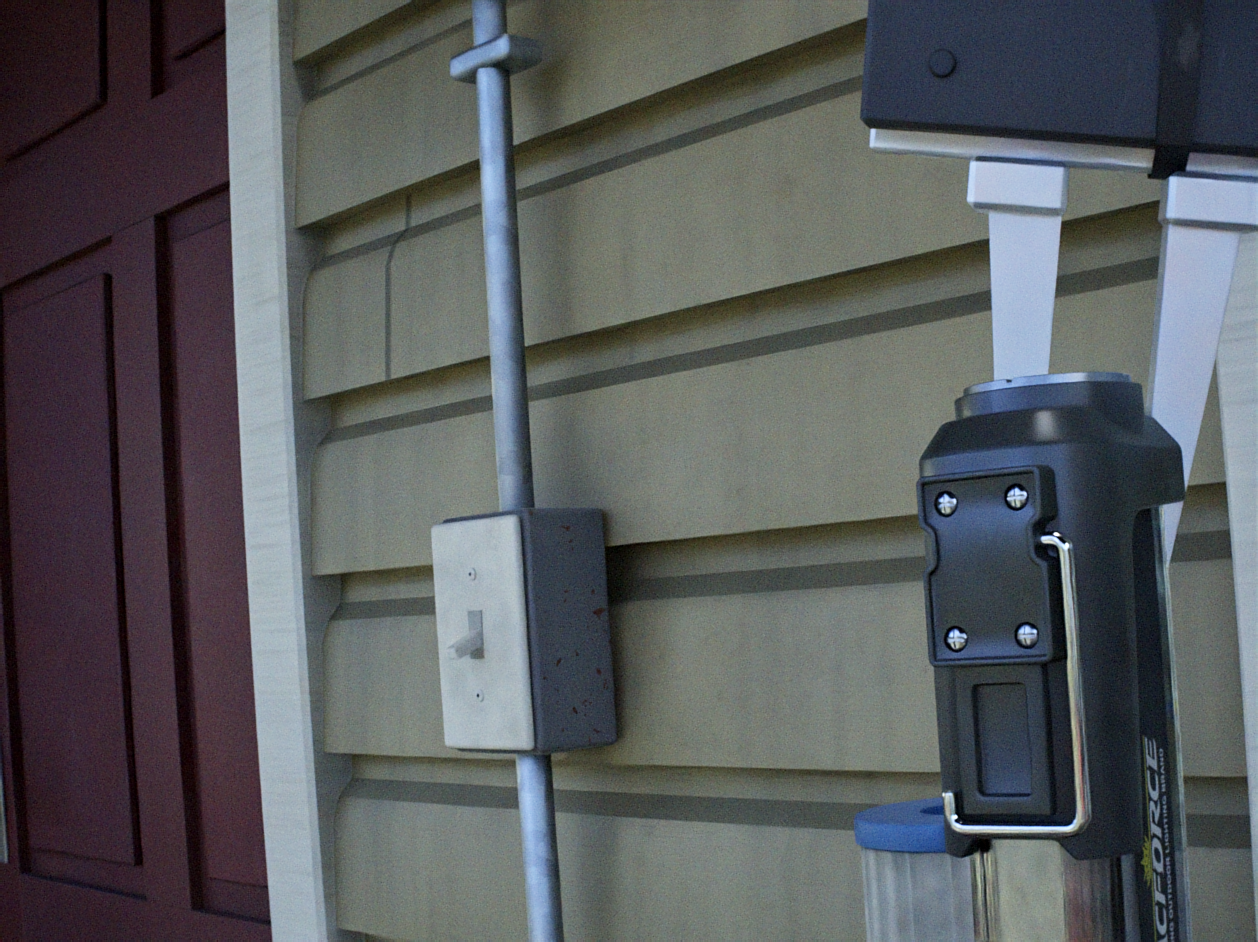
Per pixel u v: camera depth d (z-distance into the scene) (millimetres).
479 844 992
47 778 1789
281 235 1114
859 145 787
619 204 902
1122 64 391
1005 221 405
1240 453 646
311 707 1098
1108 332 696
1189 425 403
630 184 898
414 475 1030
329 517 1094
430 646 1024
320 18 1105
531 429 954
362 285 1070
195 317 1544
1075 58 393
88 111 1721
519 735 861
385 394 1084
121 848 1667
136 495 1624
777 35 818
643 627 894
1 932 1888
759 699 834
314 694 1101
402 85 1040
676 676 875
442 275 1010
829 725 802
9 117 1852
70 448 1734
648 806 907
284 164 1118
